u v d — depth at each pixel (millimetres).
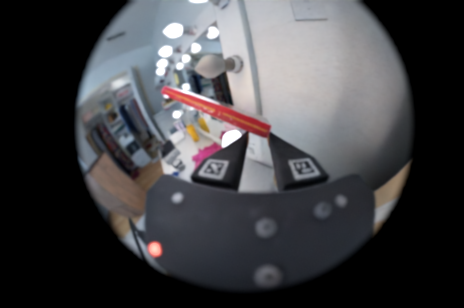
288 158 63
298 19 87
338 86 121
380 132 68
